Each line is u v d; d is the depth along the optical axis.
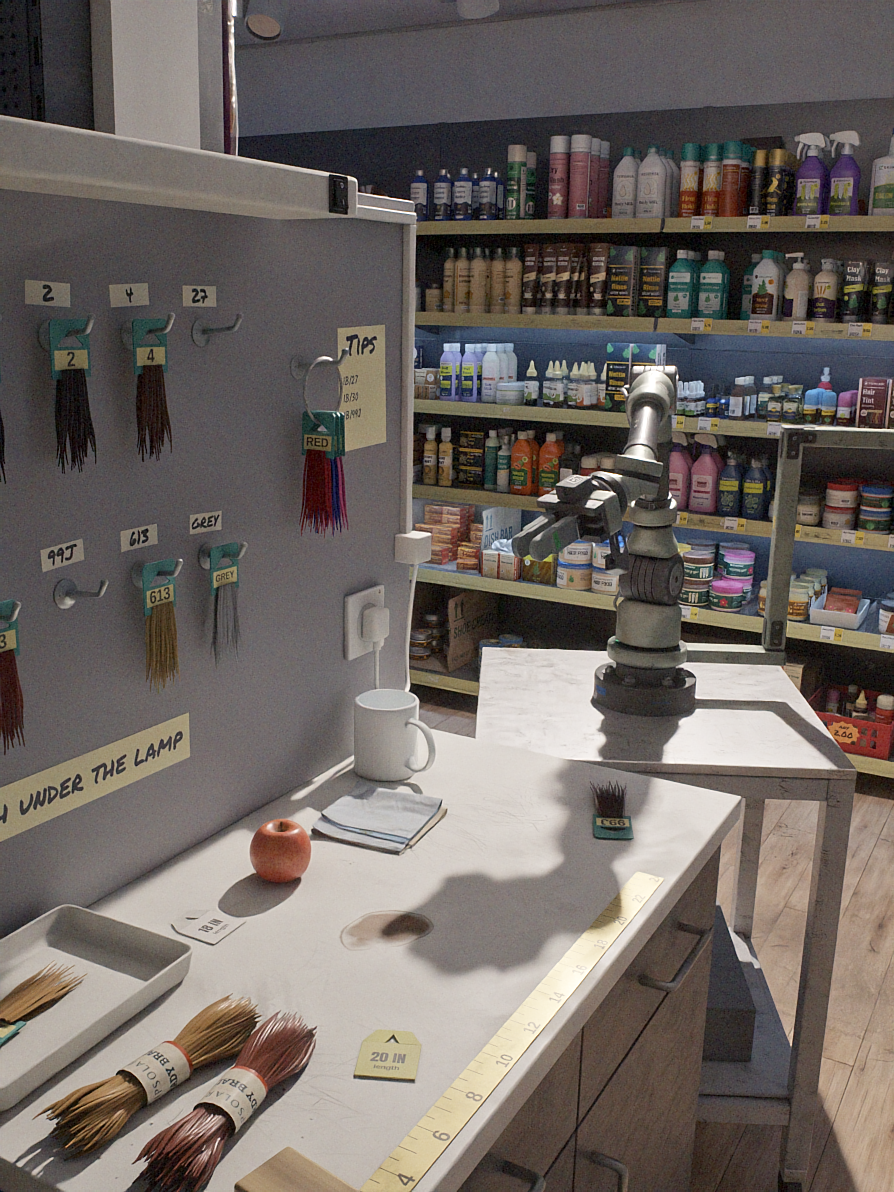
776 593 1.925
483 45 4.213
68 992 0.991
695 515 3.661
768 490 3.650
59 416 0.995
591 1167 1.165
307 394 1.341
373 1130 0.839
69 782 1.094
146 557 1.146
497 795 1.423
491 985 1.024
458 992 1.012
